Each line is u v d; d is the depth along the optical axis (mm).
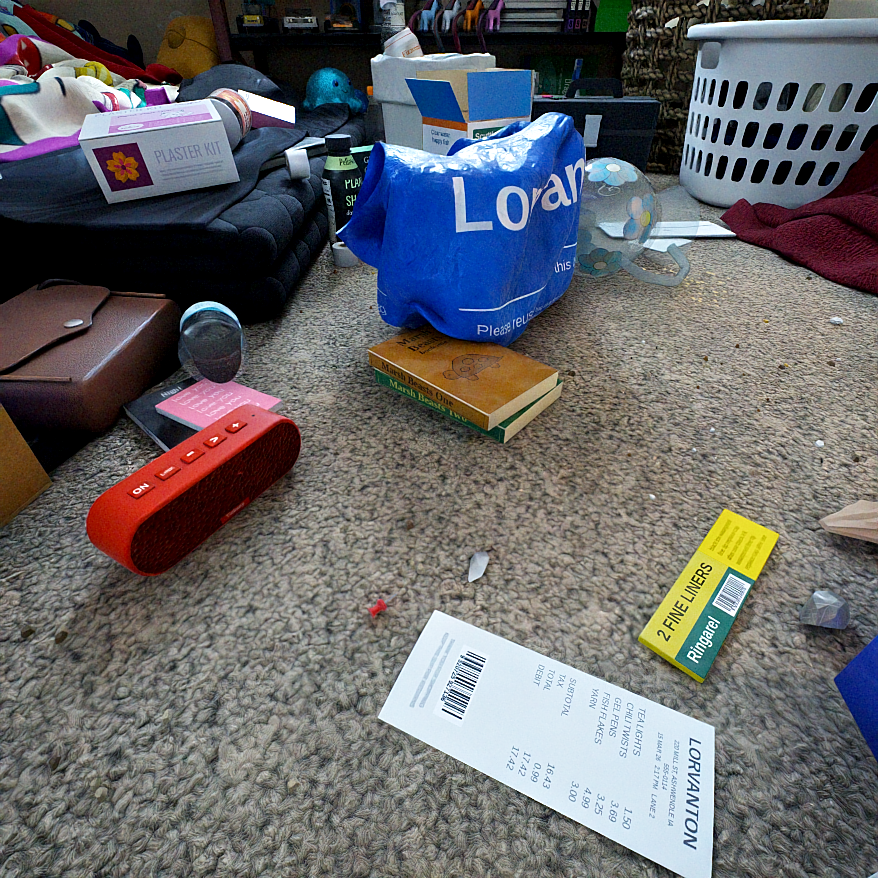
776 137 1059
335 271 824
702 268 838
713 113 1074
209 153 684
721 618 320
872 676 266
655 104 1173
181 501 346
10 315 529
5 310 538
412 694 287
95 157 638
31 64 1212
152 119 686
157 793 251
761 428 488
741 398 529
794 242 864
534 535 382
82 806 247
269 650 310
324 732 273
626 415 506
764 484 426
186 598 340
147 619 327
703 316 690
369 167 547
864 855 231
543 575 353
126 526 322
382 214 570
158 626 323
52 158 761
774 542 369
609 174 701
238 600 338
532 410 490
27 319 522
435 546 374
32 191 682
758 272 822
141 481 350
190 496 351
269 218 654
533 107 1219
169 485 347
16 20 1243
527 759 261
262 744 269
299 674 298
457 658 304
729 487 423
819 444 465
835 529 370
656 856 229
